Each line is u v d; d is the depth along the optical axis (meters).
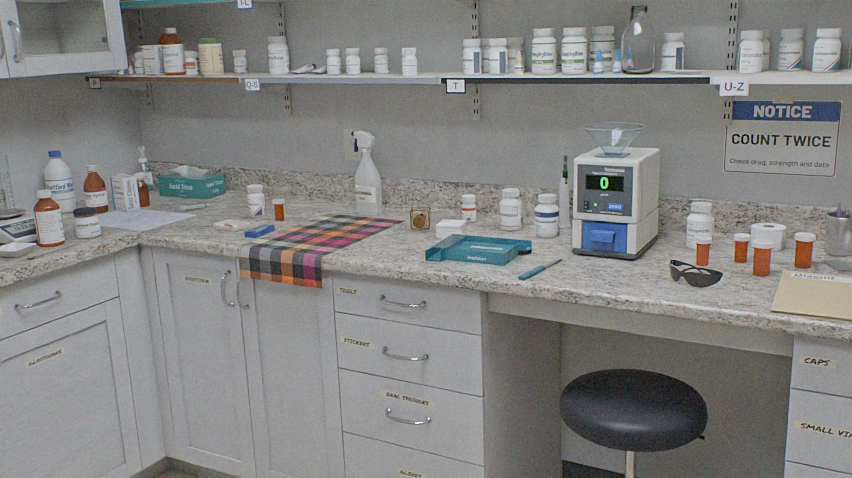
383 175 2.861
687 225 2.200
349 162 2.918
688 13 2.251
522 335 2.351
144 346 2.715
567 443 2.727
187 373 2.701
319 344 2.391
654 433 1.890
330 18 2.813
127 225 2.710
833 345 1.696
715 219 2.322
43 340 2.385
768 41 2.121
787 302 1.755
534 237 2.378
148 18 3.219
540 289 1.952
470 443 2.202
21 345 2.326
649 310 1.832
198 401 2.708
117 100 3.270
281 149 3.053
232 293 2.503
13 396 2.328
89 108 3.161
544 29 2.282
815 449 1.764
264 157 3.102
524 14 2.476
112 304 2.586
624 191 2.073
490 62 2.388
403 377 2.259
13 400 2.330
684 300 1.812
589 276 2.003
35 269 2.301
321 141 2.955
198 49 3.133
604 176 2.088
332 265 2.242
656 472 2.595
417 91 2.716
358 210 2.756
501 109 2.585
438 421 2.237
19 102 2.910
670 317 1.891
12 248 2.433
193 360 2.672
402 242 2.376
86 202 2.899
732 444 2.454
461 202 2.706
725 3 2.201
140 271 2.670
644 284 1.929
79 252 2.420
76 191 3.144
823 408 1.736
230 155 3.183
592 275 2.010
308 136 2.978
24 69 2.555
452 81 2.364
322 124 2.935
